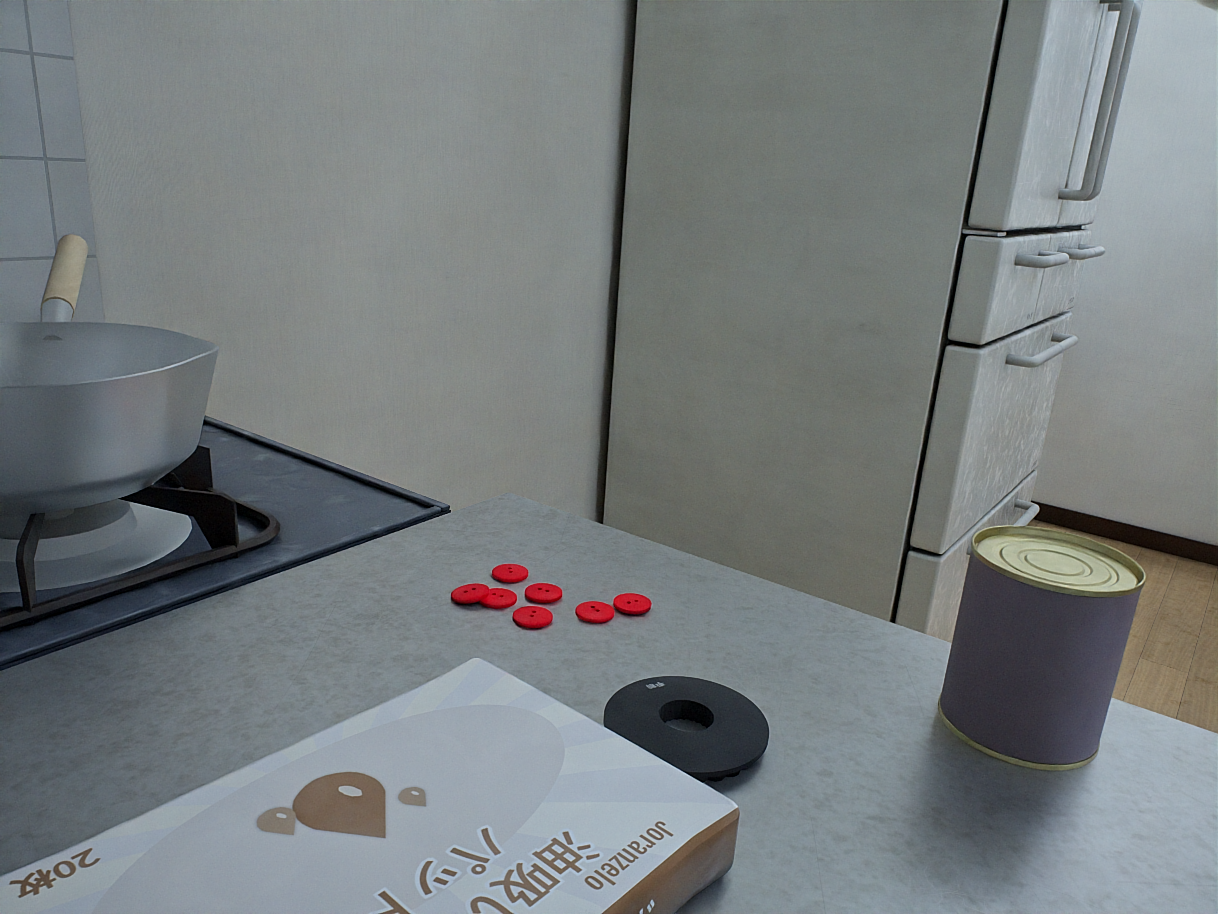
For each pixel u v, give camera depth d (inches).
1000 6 54.05
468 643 19.63
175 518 25.10
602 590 22.45
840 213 62.45
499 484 70.43
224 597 20.88
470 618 20.68
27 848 13.30
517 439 70.86
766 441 69.79
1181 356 113.76
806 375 66.62
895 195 60.01
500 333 66.42
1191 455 115.50
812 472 68.07
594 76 67.88
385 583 22.06
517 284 66.61
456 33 56.66
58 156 40.45
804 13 60.88
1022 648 16.16
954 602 70.45
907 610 66.12
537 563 23.69
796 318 66.09
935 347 60.67
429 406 62.48
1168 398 115.60
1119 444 120.08
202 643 18.94
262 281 50.10
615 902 11.44
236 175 47.44
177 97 44.10
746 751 16.01
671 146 68.99
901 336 61.85
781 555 71.25
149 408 21.05
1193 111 107.56
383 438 59.85
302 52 48.74
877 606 67.36
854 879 13.76
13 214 39.59
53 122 39.97
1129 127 111.65
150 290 45.30
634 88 69.76
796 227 64.55
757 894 13.35
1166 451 117.04
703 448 73.33
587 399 76.98
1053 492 126.28
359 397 57.43
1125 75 64.31
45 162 40.09
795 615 21.84
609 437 78.81
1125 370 117.75
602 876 11.77
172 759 15.39
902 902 13.38
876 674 19.48
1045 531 18.18
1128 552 118.74
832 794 15.62
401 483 62.11
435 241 59.35
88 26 40.31
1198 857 14.70
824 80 61.09
